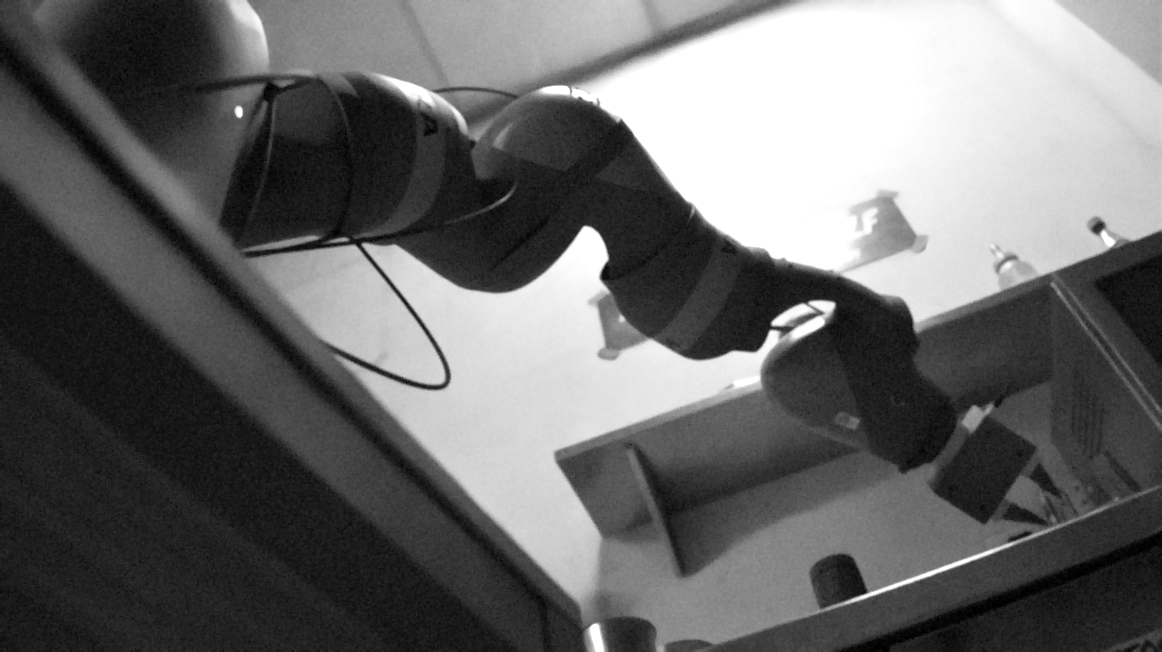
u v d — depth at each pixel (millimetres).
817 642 647
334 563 282
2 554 317
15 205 189
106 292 207
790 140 2026
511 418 1722
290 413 258
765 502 1400
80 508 306
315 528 270
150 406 231
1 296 203
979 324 1256
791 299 939
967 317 1244
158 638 362
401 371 1934
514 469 1630
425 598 299
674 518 1439
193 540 324
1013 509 967
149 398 229
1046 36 1892
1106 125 1706
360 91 713
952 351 1283
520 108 877
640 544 1427
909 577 1230
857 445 979
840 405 948
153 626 356
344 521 269
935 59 2055
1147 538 611
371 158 701
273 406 251
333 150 690
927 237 1670
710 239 919
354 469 279
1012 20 2035
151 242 229
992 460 946
